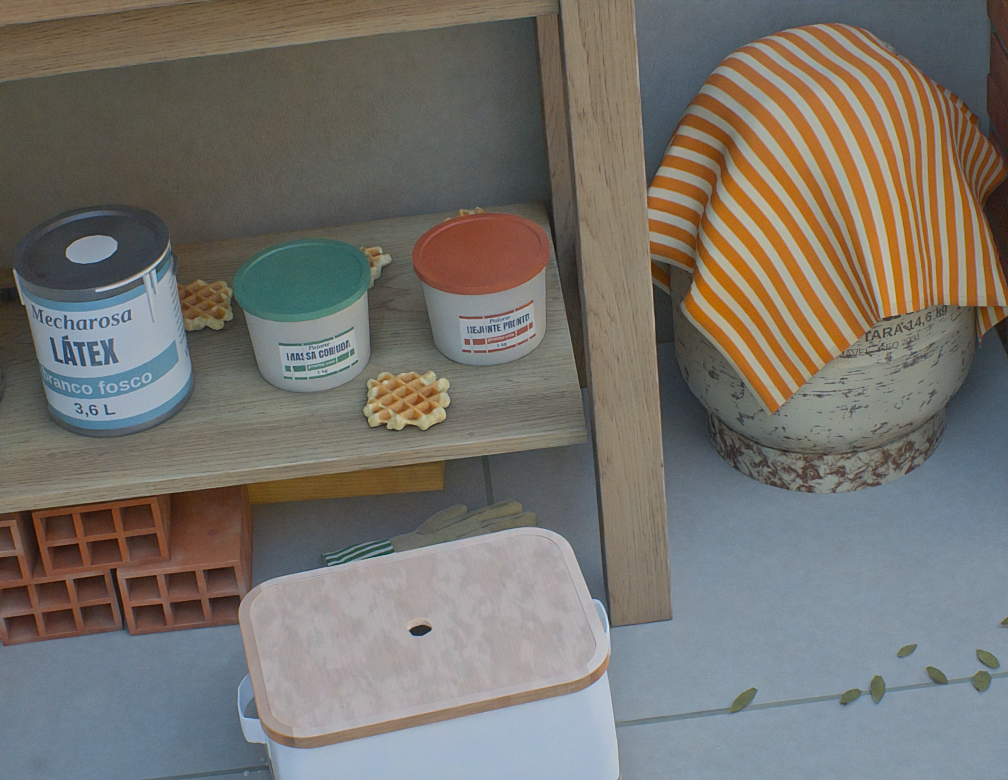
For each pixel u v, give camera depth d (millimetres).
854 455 2934
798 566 2863
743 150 2752
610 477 2687
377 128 3046
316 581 2599
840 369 2823
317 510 3028
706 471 3023
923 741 2613
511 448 2711
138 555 2825
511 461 3075
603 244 2524
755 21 3006
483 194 3110
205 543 2845
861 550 2876
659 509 2717
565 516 2977
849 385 2837
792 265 2769
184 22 2367
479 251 2803
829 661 2728
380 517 3006
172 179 3062
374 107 3030
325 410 2774
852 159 2718
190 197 3078
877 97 2744
